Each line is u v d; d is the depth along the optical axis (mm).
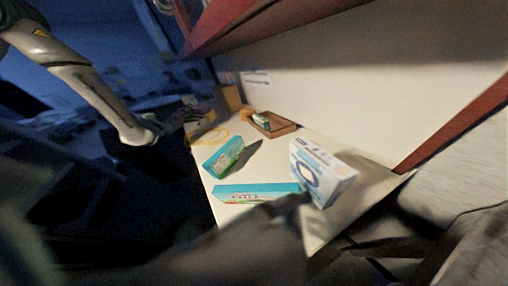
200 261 67
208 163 285
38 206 983
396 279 585
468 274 150
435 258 179
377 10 192
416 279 169
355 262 589
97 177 1424
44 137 1096
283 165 338
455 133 174
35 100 6872
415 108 218
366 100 270
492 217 189
